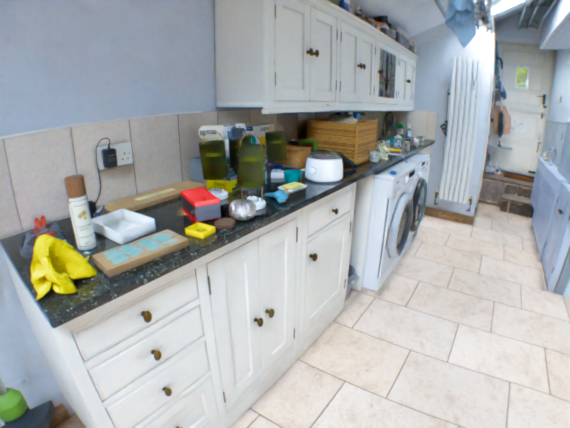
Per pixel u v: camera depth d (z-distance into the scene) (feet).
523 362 4.780
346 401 4.504
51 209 3.367
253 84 4.640
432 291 7.296
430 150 11.433
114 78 3.681
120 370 2.456
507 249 9.274
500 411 3.916
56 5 2.808
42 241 2.006
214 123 5.237
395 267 8.459
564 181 7.397
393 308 6.745
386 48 8.124
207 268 3.133
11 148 2.830
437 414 4.084
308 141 6.363
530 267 8.081
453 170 10.964
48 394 3.593
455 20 4.431
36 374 3.434
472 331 5.809
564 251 6.404
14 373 3.186
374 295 7.243
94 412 2.265
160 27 3.992
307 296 5.120
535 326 5.660
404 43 9.121
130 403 2.586
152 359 2.741
